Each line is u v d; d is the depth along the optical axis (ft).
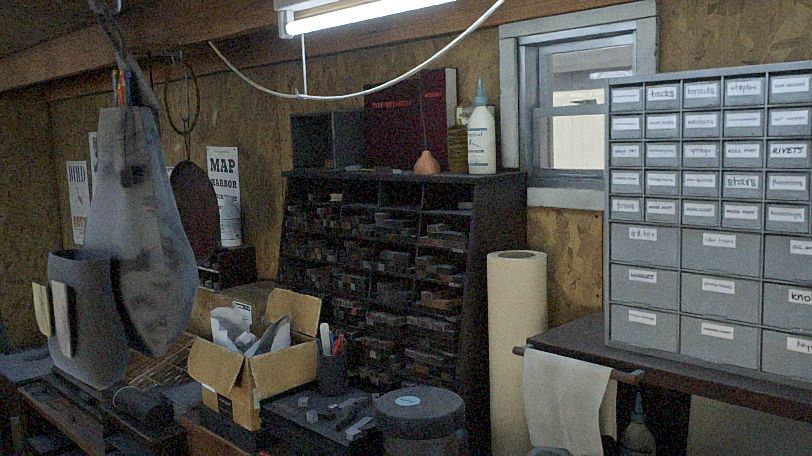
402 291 5.624
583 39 5.166
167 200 2.805
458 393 5.077
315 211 6.526
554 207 5.243
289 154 7.746
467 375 5.131
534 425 4.156
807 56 3.966
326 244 6.529
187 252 2.838
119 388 7.006
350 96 4.873
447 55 5.912
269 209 8.164
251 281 8.474
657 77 3.764
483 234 5.146
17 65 10.110
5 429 10.540
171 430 6.446
